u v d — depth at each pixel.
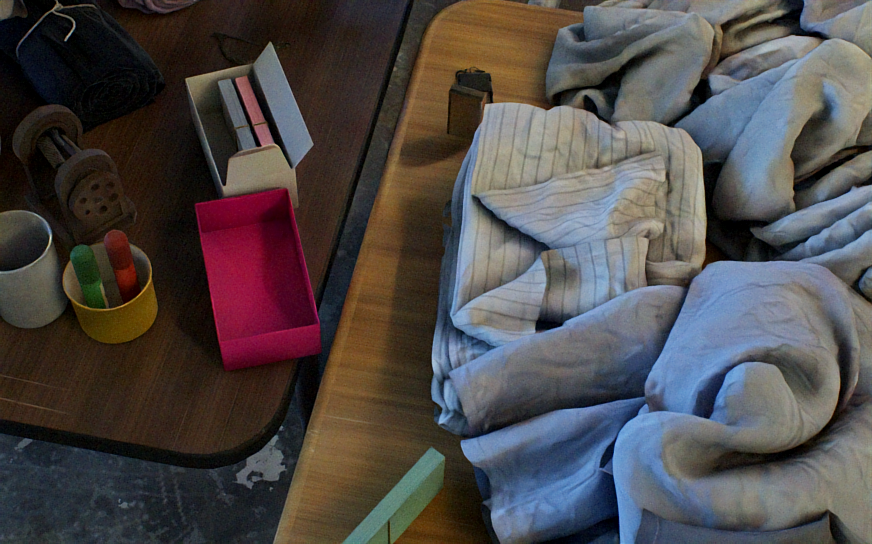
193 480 1.899
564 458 0.985
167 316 1.183
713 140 1.206
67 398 1.125
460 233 1.153
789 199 1.143
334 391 1.105
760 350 0.928
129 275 1.136
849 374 0.978
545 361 1.003
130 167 1.294
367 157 2.312
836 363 0.949
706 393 0.919
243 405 1.127
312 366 1.363
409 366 1.124
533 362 1.001
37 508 1.861
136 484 1.891
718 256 1.214
